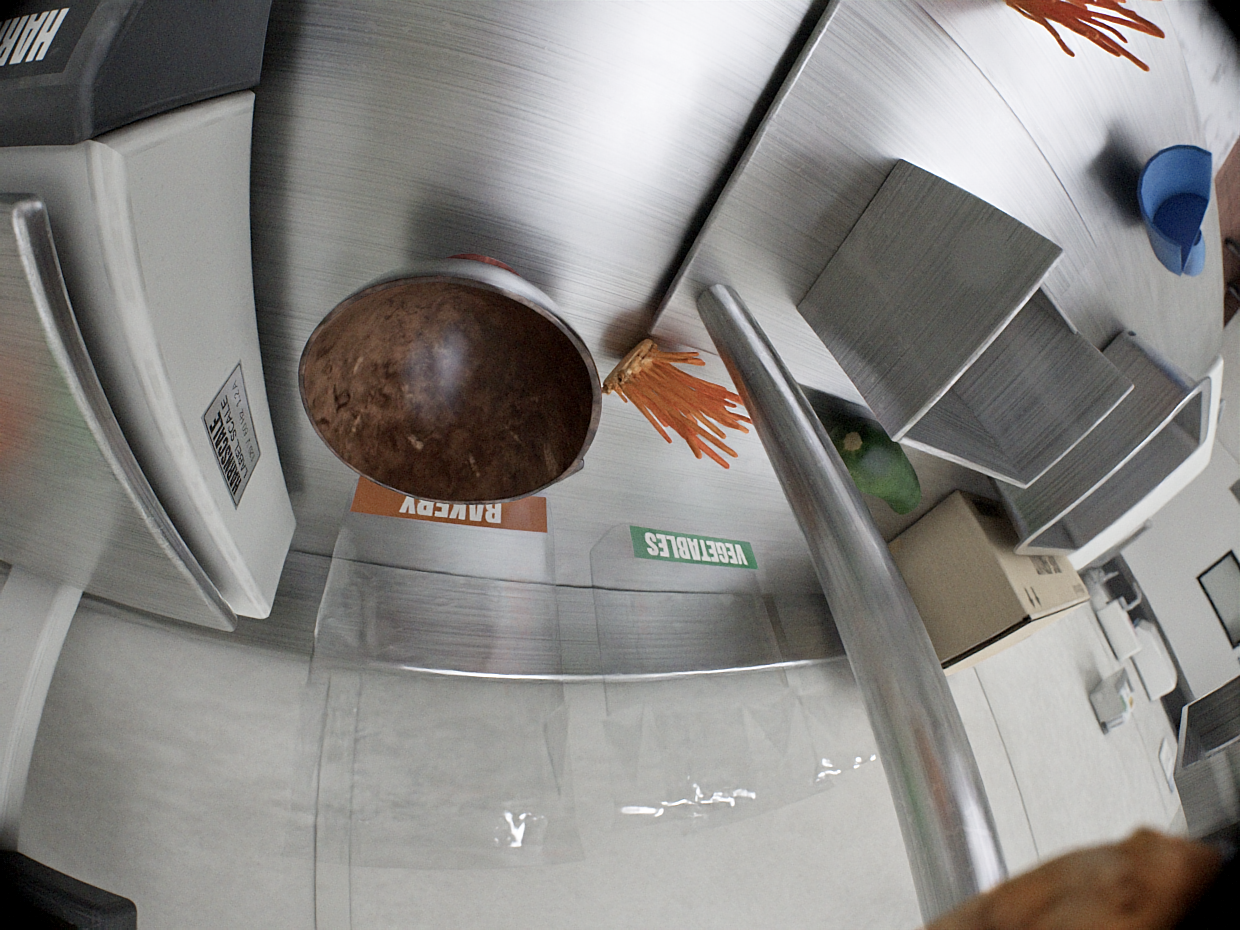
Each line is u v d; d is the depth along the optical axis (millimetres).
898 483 302
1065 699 690
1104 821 450
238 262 140
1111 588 1836
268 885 182
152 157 71
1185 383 199
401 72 127
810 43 122
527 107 146
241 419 178
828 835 363
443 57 126
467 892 241
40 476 90
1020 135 140
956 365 130
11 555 125
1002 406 231
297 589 334
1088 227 189
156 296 94
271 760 250
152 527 120
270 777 241
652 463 319
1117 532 869
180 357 116
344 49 114
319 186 153
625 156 166
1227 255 1020
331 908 191
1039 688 678
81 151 50
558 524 364
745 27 127
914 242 149
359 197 161
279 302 188
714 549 381
